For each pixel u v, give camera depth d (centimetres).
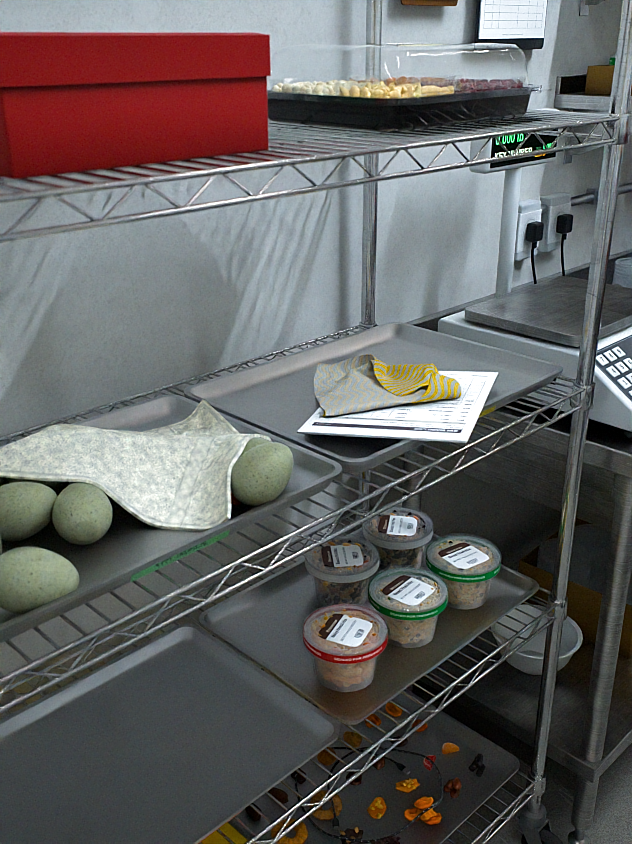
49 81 67.7
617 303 163.6
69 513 88.6
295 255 150.6
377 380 131.8
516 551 238.5
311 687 128.5
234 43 78.6
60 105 69.2
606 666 158.5
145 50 72.7
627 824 181.4
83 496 89.5
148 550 90.6
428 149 167.2
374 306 161.0
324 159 82.6
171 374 138.8
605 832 179.6
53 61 67.5
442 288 182.5
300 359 139.8
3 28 106.5
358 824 153.6
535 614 197.7
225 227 138.3
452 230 179.4
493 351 141.4
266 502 95.1
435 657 134.6
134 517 96.8
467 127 106.3
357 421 116.2
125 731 120.6
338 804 156.5
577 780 171.1
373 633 127.6
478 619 143.3
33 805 109.3
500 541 230.6
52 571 78.7
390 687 128.5
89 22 113.8
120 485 95.3
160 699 126.4
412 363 141.7
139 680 130.1
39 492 91.0
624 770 194.5
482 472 174.5
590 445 144.0
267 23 133.3
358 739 169.9
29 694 75.8
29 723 121.5
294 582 152.8
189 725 121.6
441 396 120.6
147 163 76.1
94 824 106.6
